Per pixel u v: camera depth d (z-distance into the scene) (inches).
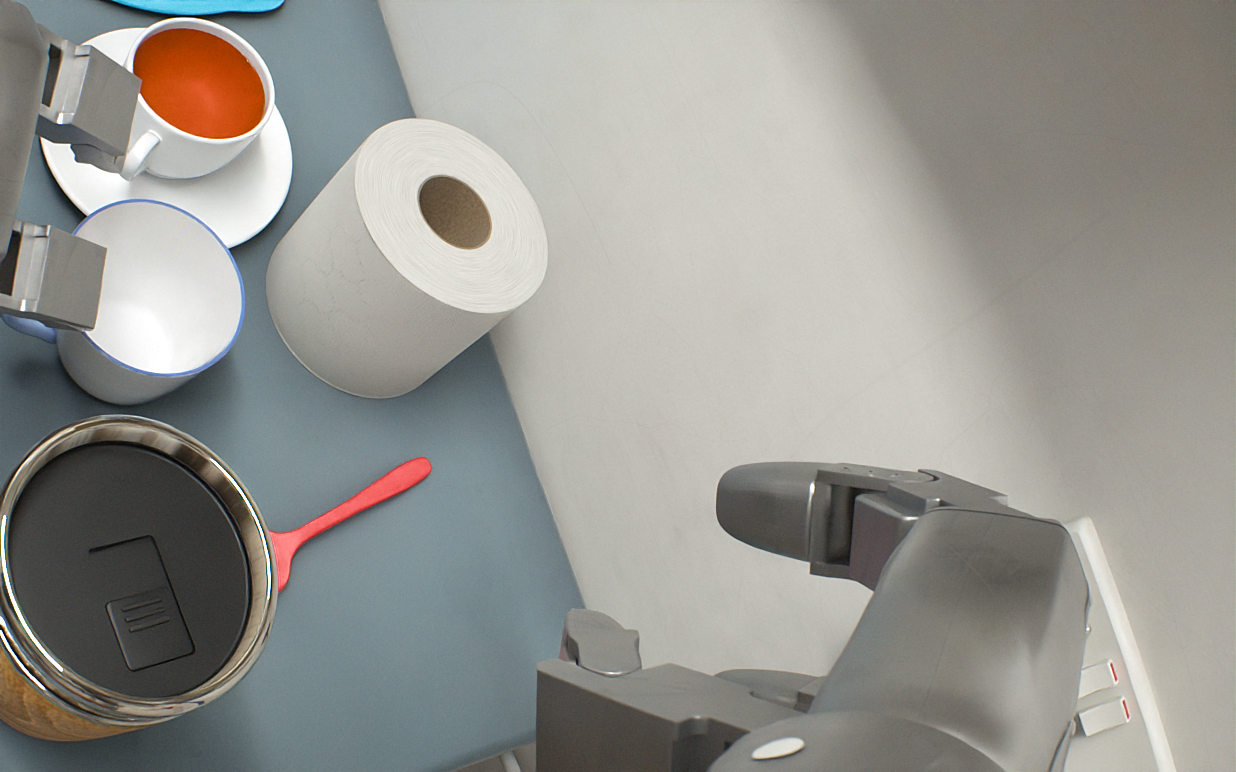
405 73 26.67
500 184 20.94
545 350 23.65
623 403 22.15
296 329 20.26
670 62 20.61
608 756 7.03
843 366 18.47
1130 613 14.97
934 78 16.73
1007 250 16.15
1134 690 14.59
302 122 23.36
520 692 20.81
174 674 10.27
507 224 20.57
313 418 20.37
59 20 19.67
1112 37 14.45
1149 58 14.07
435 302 18.60
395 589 19.96
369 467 20.78
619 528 22.48
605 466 22.63
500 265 19.95
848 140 18.02
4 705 11.51
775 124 19.04
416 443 21.81
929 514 7.67
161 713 9.61
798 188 18.83
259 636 10.68
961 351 16.87
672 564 21.53
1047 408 15.87
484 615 21.08
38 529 9.87
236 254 20.69
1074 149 15.16
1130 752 14.60
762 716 6.71
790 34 18.62
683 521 21.25
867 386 18.16
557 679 7.33
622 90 21.55
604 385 22.49
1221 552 13.88
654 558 21.86
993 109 16.05
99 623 9.93
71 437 10.14
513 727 20.32
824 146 18.37
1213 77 13.37
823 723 5.06
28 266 10.64
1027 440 16.14
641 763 6.82
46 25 19.39
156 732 15.53
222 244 17.42
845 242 18.25
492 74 24.30
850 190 18.09
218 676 10.31
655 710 6.79
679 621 21.50
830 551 9.91
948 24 16.42
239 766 16.26
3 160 9.45
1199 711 14.10
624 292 21.91
